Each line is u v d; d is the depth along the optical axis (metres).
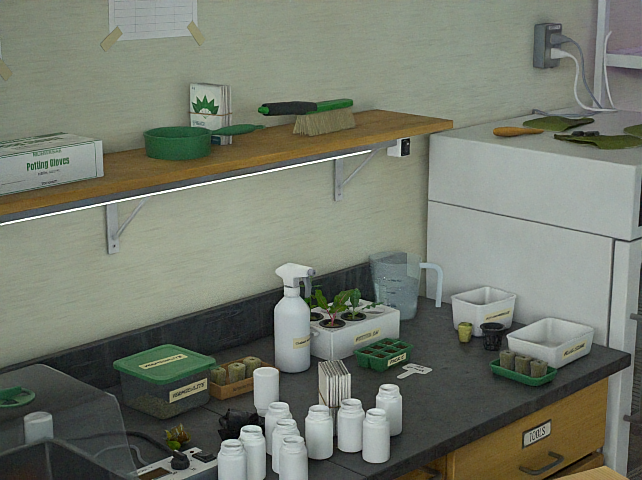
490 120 3.221
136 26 2.356
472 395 2.400
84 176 2.119
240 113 2.590
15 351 2.295
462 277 2.966
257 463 2.026
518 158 2.783
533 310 2.832
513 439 2.426
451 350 2.648
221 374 2.414
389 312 2.692
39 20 2.204
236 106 2.578
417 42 2.956
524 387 2.440
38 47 2.213
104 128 2.348
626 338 2.684
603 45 3.395
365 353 2.552
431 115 3.043
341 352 2.592
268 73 2.626
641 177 2.601
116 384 2.453
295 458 1.975
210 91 2.417
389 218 3.000
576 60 3.251
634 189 2.590
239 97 2.580
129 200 2.422
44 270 2.309
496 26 3.167
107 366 2.428
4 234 2.233
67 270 2.346
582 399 2.590
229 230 2.628
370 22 2.825
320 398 2.256
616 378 2.707
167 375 2.270
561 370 2.530
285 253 2.762
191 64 2.472
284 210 2.736
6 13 2.155
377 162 2.930
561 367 2.547
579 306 2.739
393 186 2.989
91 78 2.306
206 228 2.580
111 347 2.427
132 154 2.345
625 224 2.616
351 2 2.769
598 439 2.670
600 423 2.663
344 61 2.787
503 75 3.226
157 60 2.409
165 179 2.173
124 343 2.448
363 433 2.104
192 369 2.295
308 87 2.720
